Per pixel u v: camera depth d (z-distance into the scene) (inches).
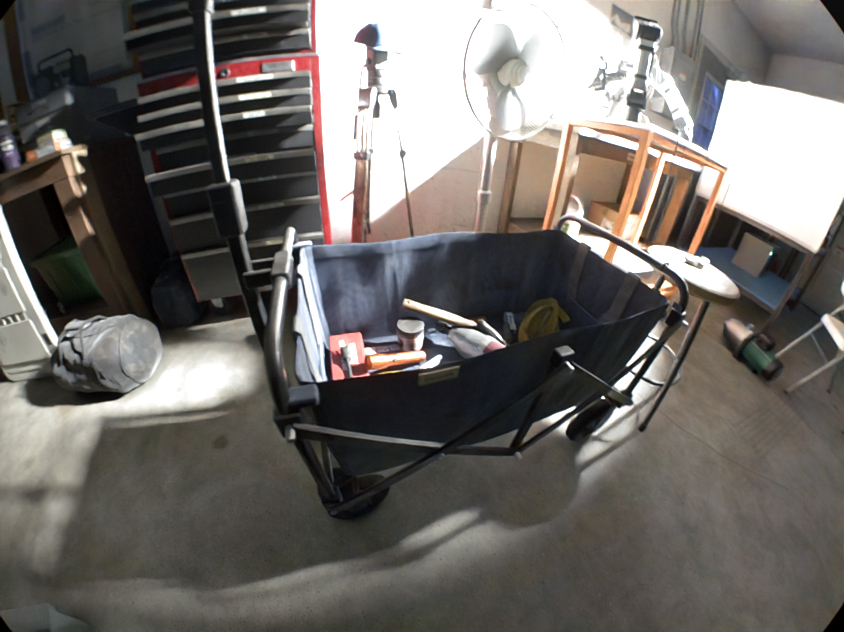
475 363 15.97
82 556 15.59
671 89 35.74
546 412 25.13
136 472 25.24
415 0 40.17
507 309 38.27
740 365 44.20
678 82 56.55
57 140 21.27
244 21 22.76
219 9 22.51
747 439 30.25
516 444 22.78
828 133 25.65
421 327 30.80
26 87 21.55
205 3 7.71
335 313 30.59
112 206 34.37
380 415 16.60
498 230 76.83
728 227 93.12
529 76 28.62
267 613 17.41
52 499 18.65
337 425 15.74
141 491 23.63
